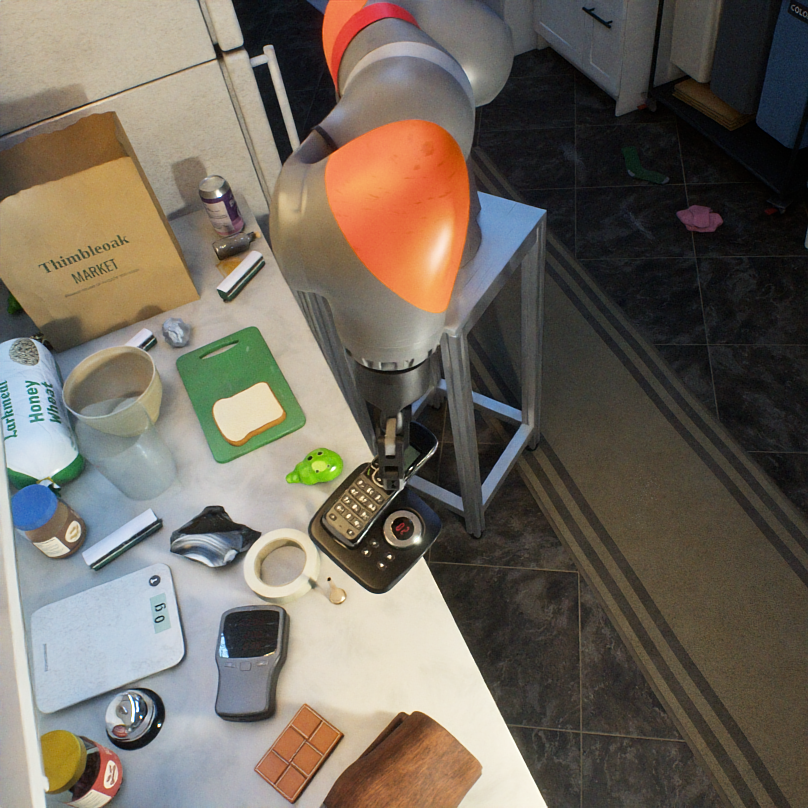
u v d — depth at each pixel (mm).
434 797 830
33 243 1313
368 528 799
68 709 1059
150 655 1073
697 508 2094
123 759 1008
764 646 1849
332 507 801
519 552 2089
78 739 910
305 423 1309
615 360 2441
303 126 3508
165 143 1613
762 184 2849
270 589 1101
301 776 958
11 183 1397
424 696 1005
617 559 2035
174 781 982
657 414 2295
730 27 2581
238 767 983
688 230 2754
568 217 2888
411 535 805
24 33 1353
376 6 774
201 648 1088
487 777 936
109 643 1092
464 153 726
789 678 1796
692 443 2218
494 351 2534
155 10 1416
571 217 2885
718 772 1698
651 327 2508
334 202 554
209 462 1286
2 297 1626
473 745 961
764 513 2058
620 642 1908
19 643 635
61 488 1223
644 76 3124
